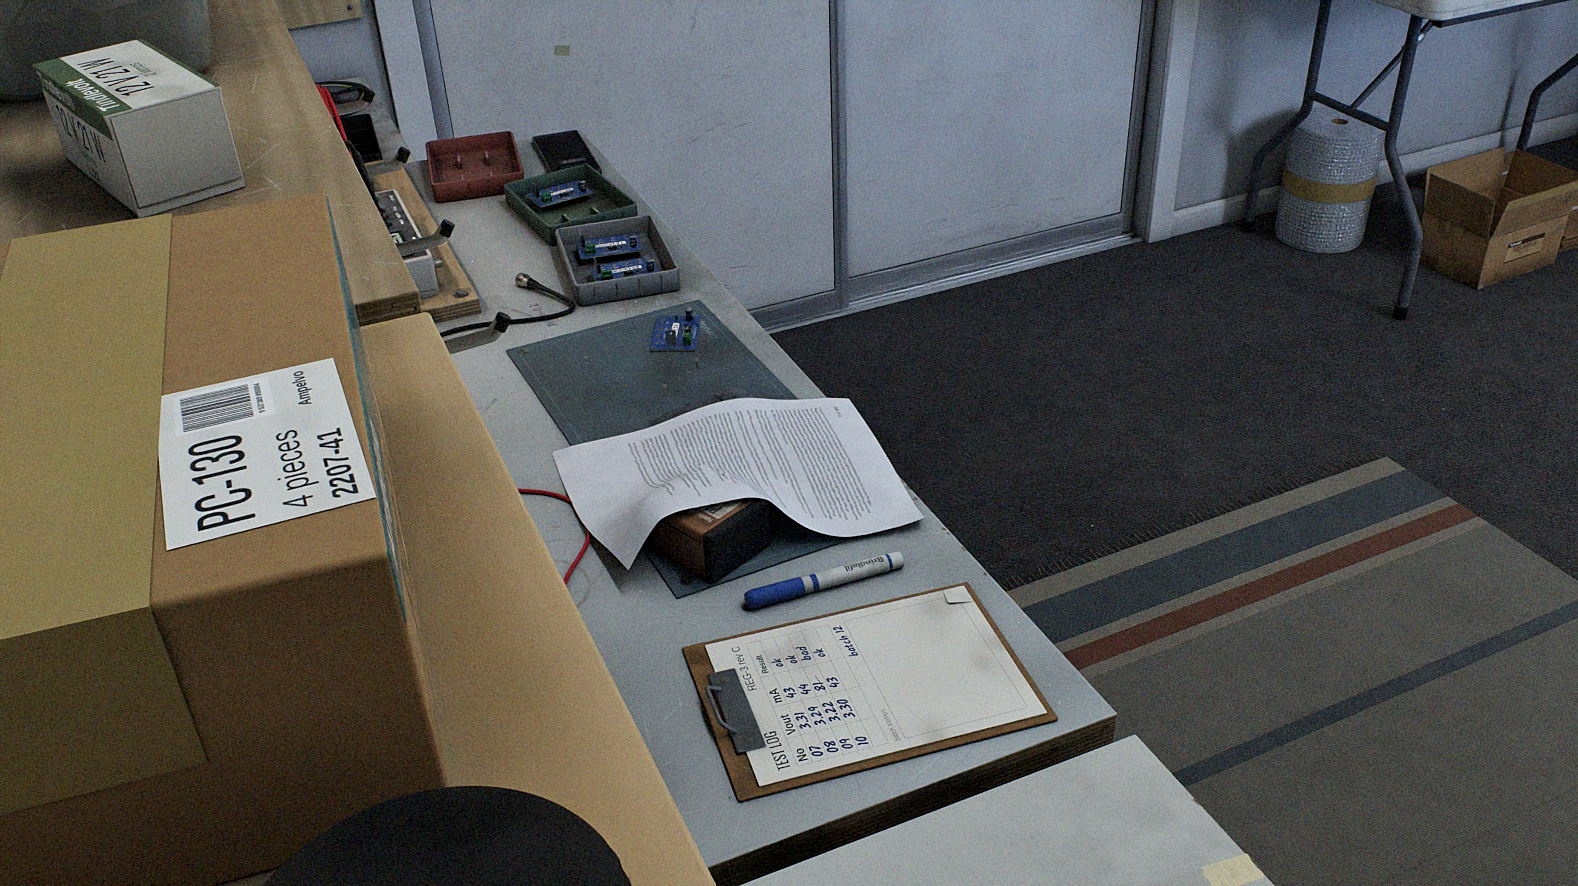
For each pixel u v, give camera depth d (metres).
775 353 1.375
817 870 0.850
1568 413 2.809
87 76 0.681
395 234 1.490
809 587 1.060
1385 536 2.498
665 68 2.809
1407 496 2.595
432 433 0.496
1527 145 3.926
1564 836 1.932
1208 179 3.520
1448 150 3.805
